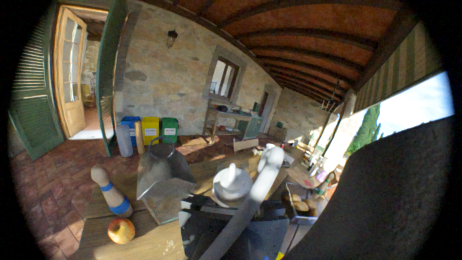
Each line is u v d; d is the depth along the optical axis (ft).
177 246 0.514
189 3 2.680
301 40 3.334
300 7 1.500
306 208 1.124
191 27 4.152
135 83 3.905
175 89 5.834
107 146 2.625
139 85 4.127
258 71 10.018
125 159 3.287
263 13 2.672
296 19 2.176
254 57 8.384
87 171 1.524
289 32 3.020
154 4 1.937
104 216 0.354
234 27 4.768
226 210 0.245
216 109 7.835
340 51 2.183
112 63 2.223
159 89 5.111
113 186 0.433
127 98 3.923
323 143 10.110
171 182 0.514
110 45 1.514
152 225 0.591
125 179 0.870
